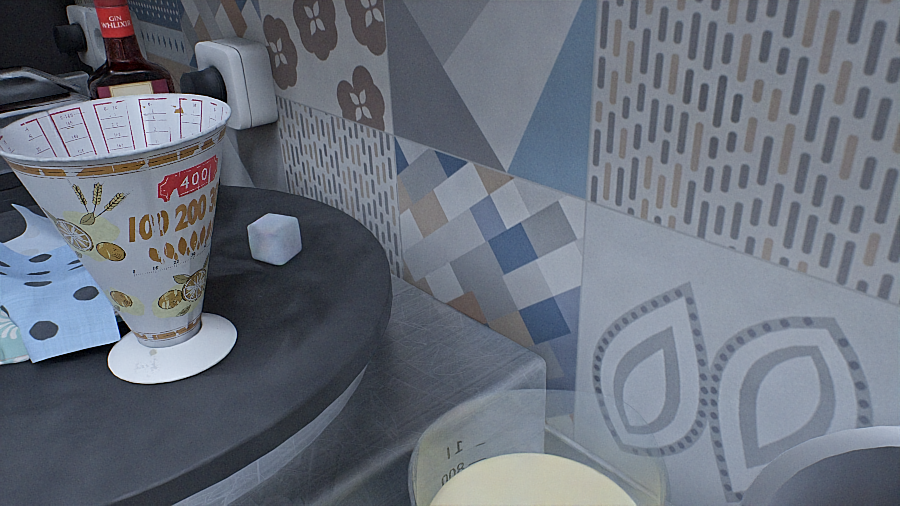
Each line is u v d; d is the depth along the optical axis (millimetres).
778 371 387
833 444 229
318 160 694
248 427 344
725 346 407
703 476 453
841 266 342
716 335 410
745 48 343
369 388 440
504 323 556
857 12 302
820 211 341
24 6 1083
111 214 323
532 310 525
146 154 311
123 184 315
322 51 625
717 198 380
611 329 471
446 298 605
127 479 316
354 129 627
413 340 486
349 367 392
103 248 337
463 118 513
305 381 375
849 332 350
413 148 571
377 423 411
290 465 383
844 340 354
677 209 401
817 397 375
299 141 711
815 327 363
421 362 463
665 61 377
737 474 432
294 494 365
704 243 395
